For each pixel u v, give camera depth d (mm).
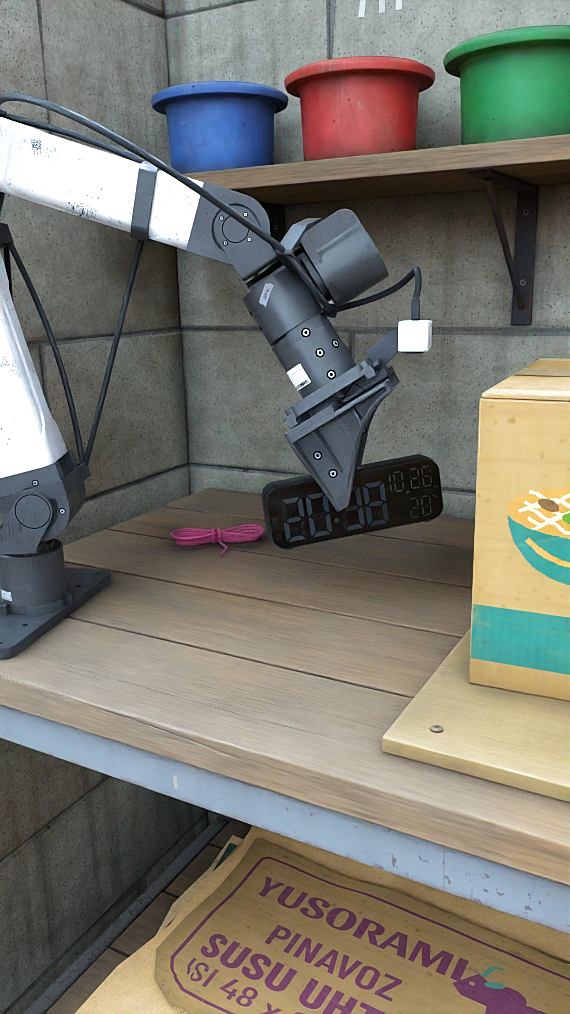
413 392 1094
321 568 909
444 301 1044
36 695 658
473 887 507
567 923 481
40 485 737
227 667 680
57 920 1143
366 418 691
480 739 543
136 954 1002
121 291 1121
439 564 913
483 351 1035
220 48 1110
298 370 715
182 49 1138
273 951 997
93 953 1116
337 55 1035
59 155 674
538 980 949
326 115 881
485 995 931
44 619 761
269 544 997
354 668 674
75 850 1160
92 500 1115
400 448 1122
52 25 967
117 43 1062
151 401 1200
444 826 497
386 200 1049
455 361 1056
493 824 480
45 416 748
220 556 957
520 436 556
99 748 648
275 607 804
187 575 897
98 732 632
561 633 577
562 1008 913
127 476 1171
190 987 948
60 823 1127
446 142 996
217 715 605
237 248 680
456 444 1082
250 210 681
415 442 1110
